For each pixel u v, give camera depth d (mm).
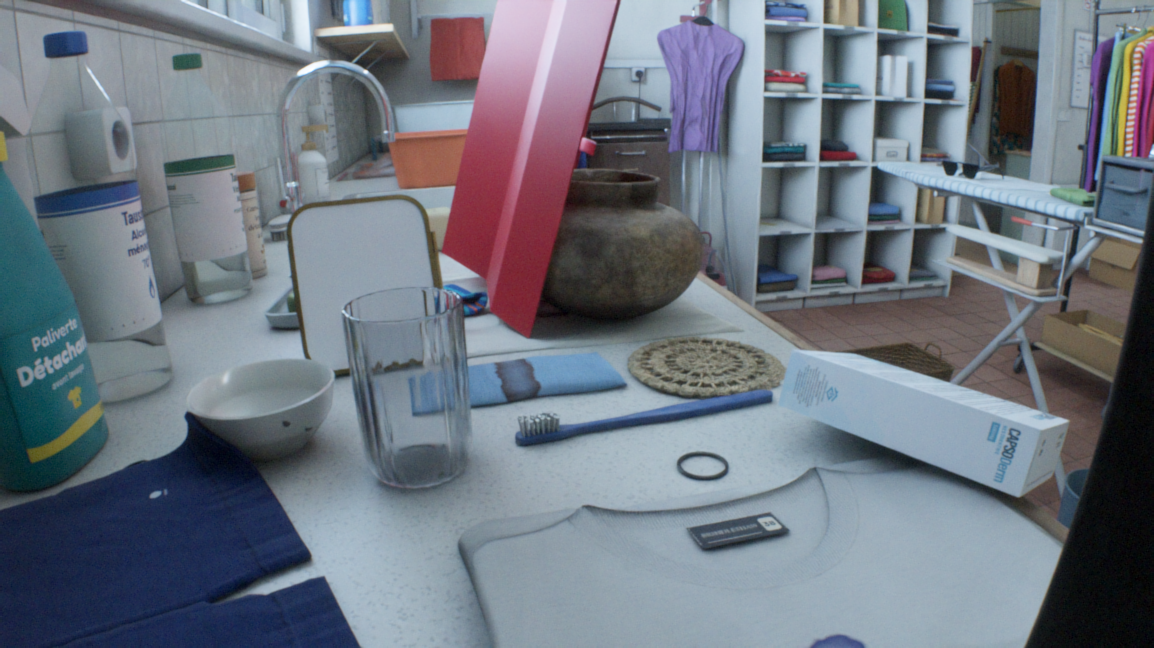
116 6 631
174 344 612
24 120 352
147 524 322
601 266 557
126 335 470
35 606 253
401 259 546
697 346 552
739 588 269
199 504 342
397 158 1664
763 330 600
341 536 326
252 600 271
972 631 229
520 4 659
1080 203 1341
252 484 360
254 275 846
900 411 339
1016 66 5083
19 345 332
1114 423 51
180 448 387
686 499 344
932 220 3563
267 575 295
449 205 1577
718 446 404
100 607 258
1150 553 50
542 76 592
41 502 335
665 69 3416
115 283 456
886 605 247
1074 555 56
